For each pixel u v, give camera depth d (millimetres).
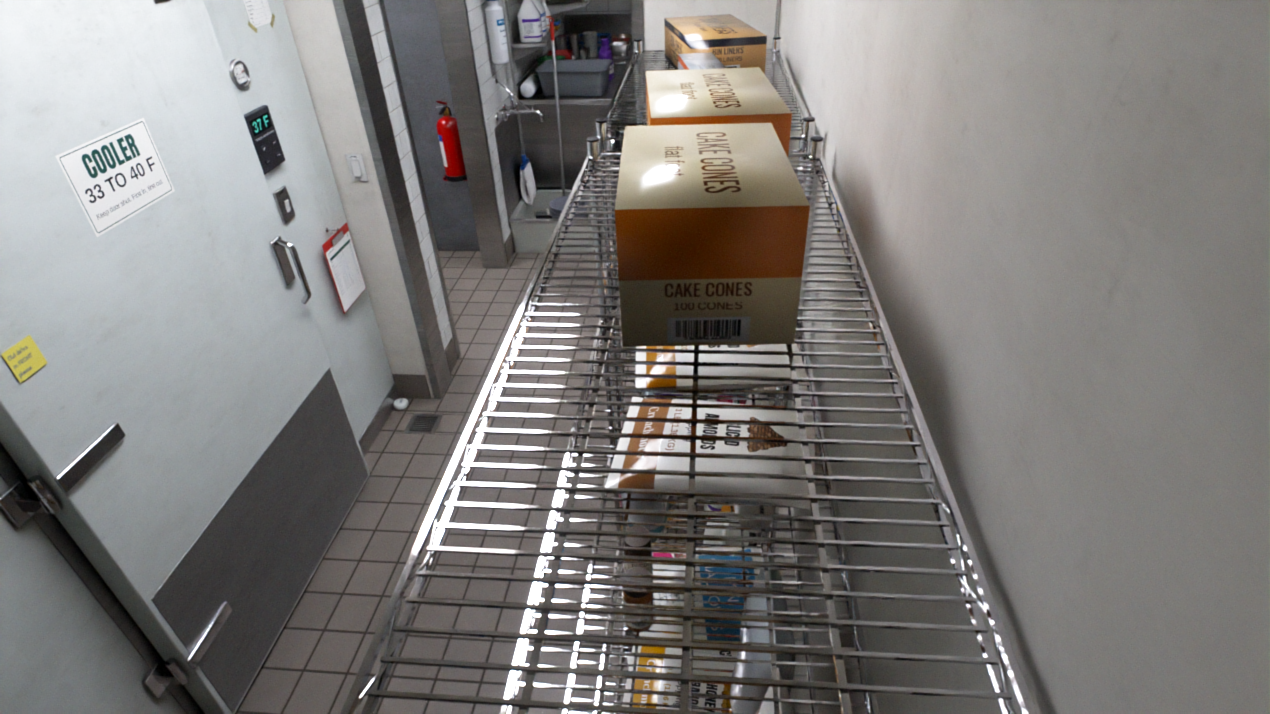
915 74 822
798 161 1313
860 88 1117
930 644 724
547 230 4798
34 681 1615
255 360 2276
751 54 1780
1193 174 347
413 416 3450
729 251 738
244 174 2198
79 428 1628
